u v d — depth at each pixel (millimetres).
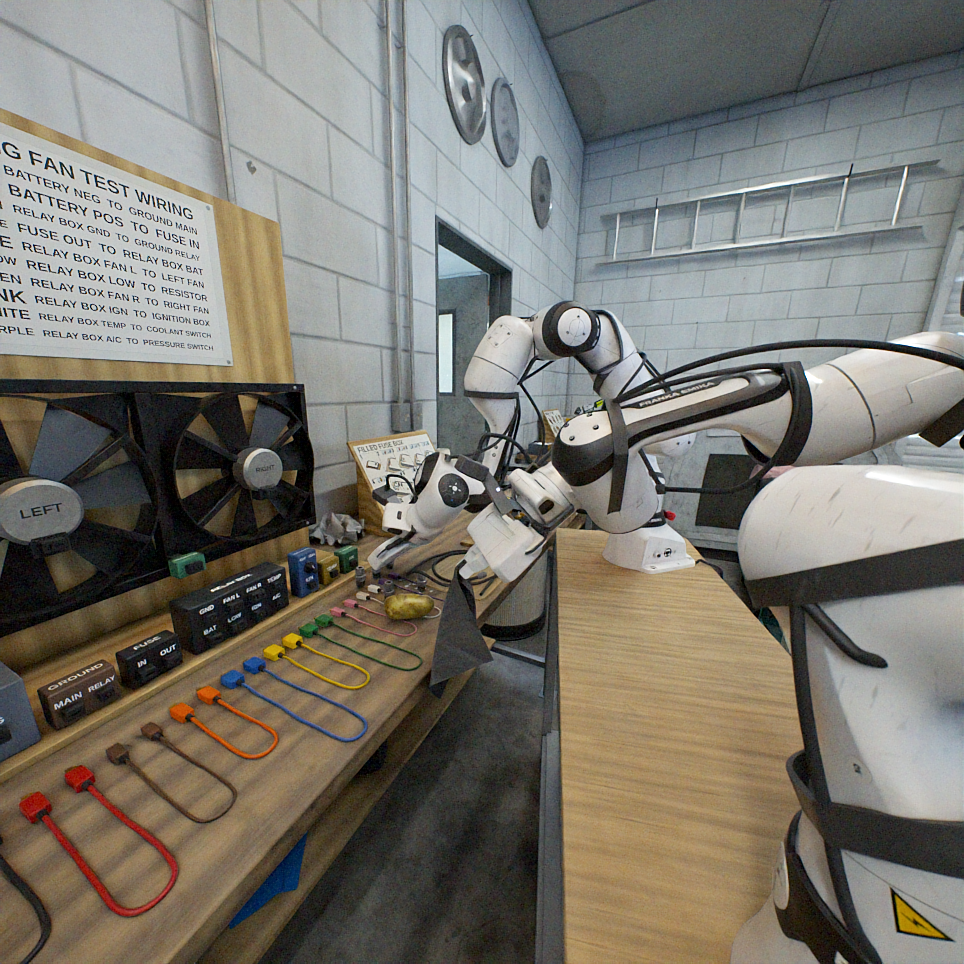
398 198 1494
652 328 3561
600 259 3625
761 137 2977
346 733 552
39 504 552
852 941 219
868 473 225
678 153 3213
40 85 679
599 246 3606
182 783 480
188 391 754
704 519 3485
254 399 947
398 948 993
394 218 1446
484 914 1059
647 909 343
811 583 218
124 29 764
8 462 557
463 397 2752
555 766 1312
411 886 1116
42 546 551
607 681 609
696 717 544
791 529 237
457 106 1704
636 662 653
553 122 2778
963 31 2359
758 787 449
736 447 3405
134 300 719
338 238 1273
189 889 380
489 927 1033
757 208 3073
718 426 447
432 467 851
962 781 196
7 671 508
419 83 1517
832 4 2194
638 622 765
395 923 1039
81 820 438
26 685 615
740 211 3048
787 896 258
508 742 1573
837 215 2824
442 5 1578
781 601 237
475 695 1811
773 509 251
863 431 416
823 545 219
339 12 1172
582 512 2117
